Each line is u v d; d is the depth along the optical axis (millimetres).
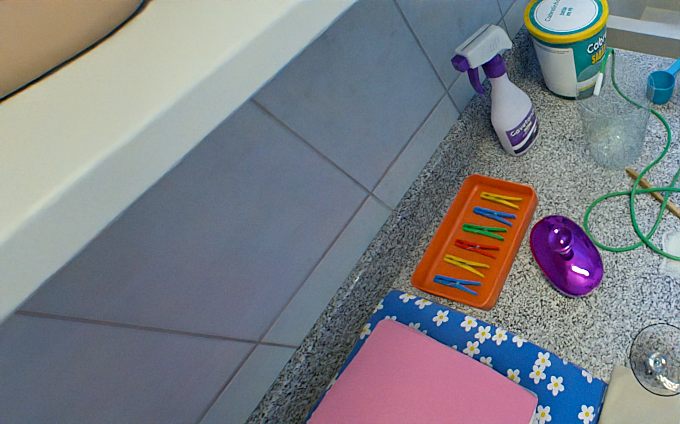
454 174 598
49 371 246
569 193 589
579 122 665
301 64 346
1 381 228
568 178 604
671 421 417
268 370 396
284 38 159
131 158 124
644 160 614
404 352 412
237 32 148
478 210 572
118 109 128
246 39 147
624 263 524
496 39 468
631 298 498
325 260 428
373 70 422
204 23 153
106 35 151
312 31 169
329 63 371
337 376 439
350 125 412
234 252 334
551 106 690
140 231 270
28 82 137
